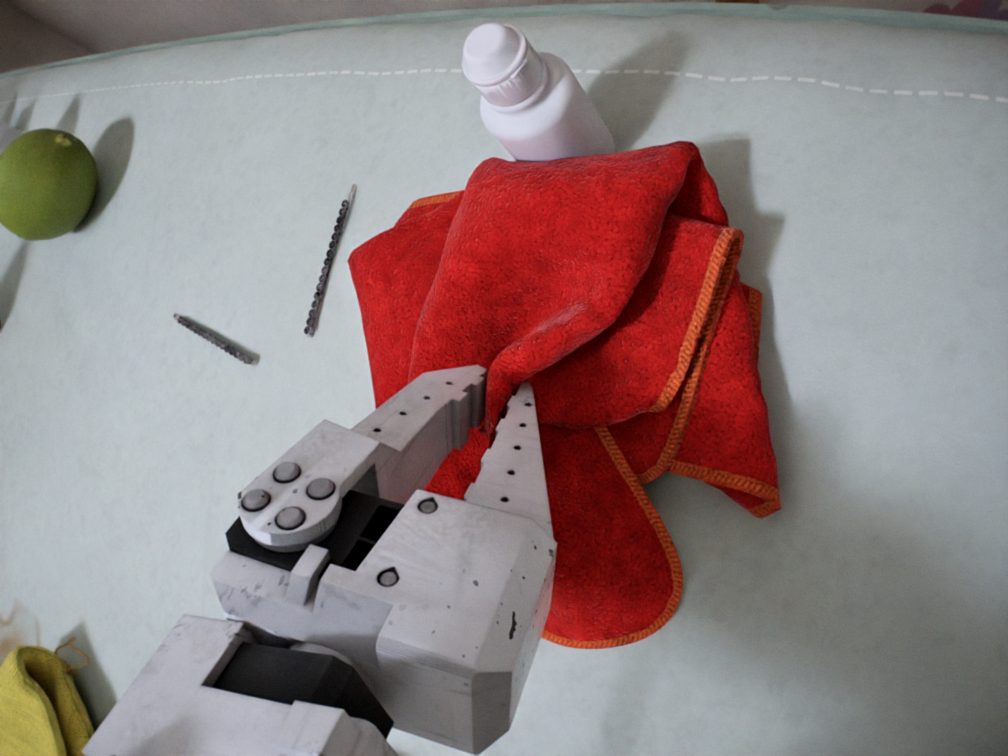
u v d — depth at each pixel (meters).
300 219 0.307
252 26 1.286
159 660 0.129
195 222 0.344
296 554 0.141
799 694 0.184
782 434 0.204
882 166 0.201
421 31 0.318
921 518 0.178
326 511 0.141
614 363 0.209
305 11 1.181
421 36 0.313
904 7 0.511
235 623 0.132
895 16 0.229
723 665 0.195
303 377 0.290
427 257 0.250
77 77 0.461
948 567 0.172
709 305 0.193
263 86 0.342
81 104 0.436
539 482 0.164
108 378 0.354
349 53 0.323
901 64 0.209
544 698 0.215
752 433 0.190
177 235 0.348
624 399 0.203
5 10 1.382
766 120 0.220
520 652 0.127
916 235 0.192
